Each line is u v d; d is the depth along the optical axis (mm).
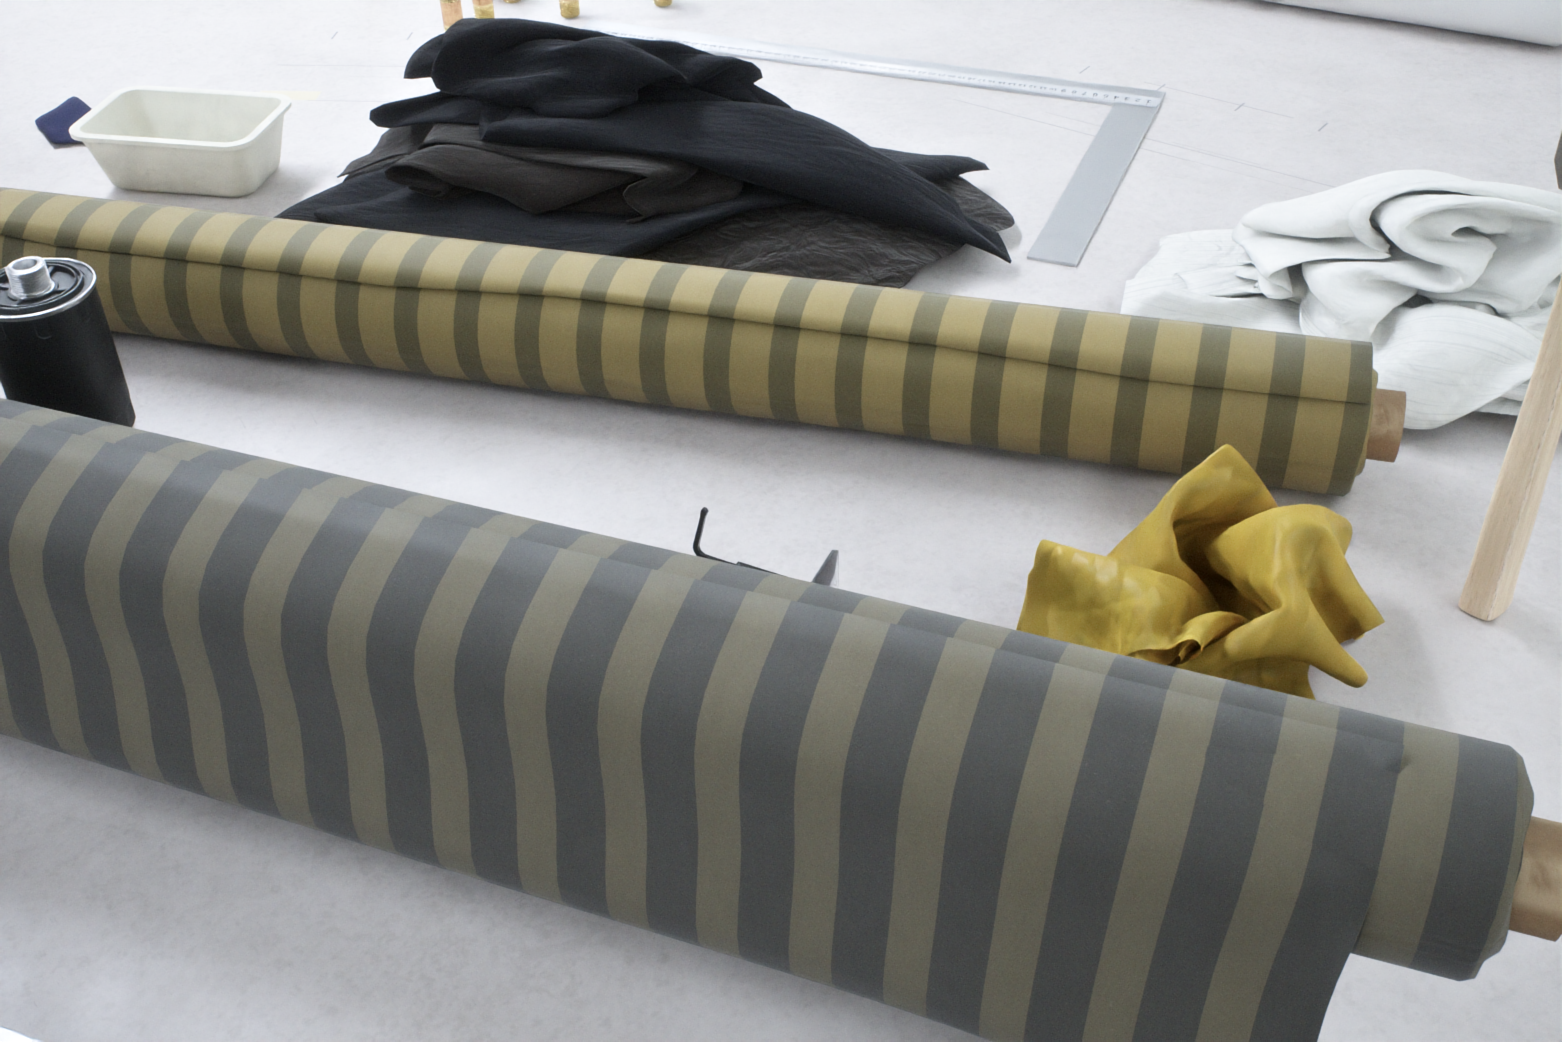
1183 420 1053
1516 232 1190
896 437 1158
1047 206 1420
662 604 729
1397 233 1151
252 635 775
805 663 701
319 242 1195
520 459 1150
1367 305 1153
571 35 1371
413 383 1229
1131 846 654
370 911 844
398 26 1780
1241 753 655
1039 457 1135
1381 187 1195
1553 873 638
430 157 1355
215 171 1448
